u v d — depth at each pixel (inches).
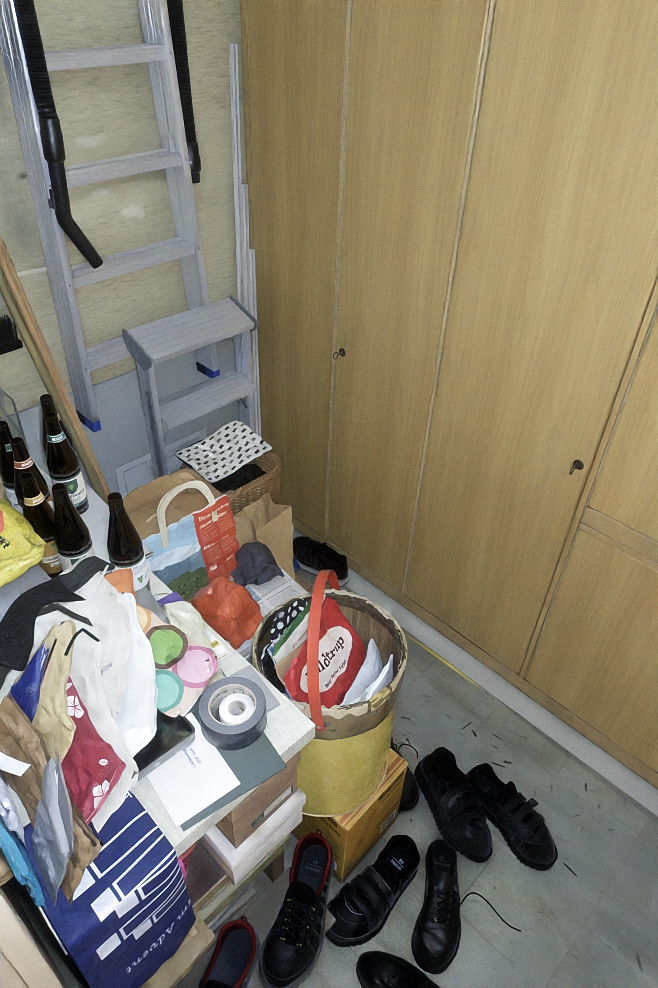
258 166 79.44
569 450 65.12
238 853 46.31
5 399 74.46
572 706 79.97
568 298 58.60
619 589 67.84
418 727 81.16
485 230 61.58
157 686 45.44
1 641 42.69
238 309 83.03
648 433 58.57
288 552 80.21
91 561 47.80
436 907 62.43
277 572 67.39
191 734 43.20
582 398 61.73
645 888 67.52
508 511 74.14
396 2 58.43
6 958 28.48
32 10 54.35
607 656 72.74
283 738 44.62
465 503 78.44
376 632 60.78
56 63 59.17
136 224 75.98
